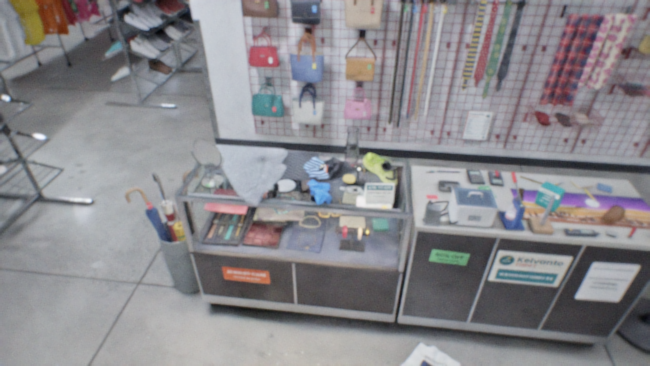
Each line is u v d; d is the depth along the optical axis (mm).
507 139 3886
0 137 4516
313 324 2600
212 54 3753
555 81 3332
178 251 2538
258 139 4245
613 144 3780
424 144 4032
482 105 3716
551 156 3933
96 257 3070
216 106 4074
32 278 2909
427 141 4008
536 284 2153
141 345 2486
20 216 3380
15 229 3320
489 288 2217
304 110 3747
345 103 3684
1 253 3106
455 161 4098
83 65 6274
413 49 3496
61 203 3586
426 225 2004
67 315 2660
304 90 3623
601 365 2374
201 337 2529
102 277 2914
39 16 5378
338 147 4176
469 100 3703
